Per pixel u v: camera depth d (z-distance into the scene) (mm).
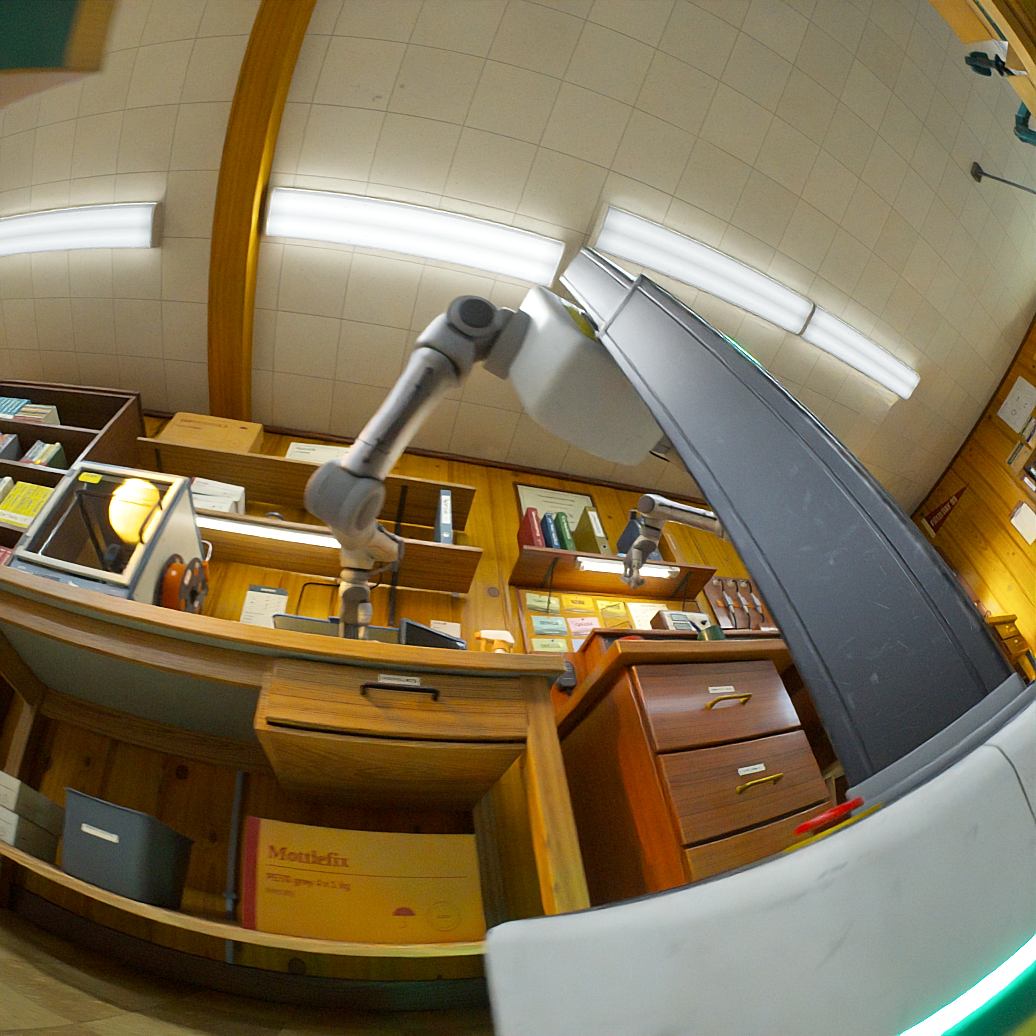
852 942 70
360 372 2063
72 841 408
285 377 2008
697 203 1711
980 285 1957
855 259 1892
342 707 747
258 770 1002
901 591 218
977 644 165
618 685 928
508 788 1260
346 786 899
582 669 1424
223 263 1496
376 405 2188
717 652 965
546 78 1316
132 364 1766
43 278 1312
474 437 2387
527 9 1100
